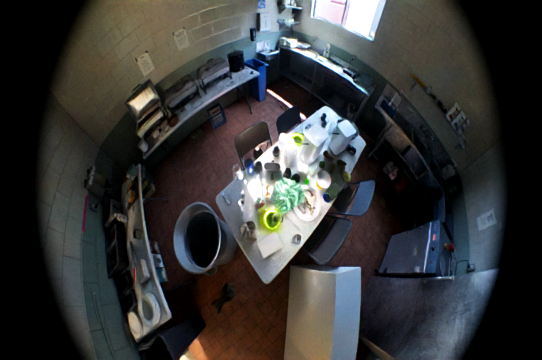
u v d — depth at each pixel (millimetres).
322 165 1084
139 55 796
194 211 1103
